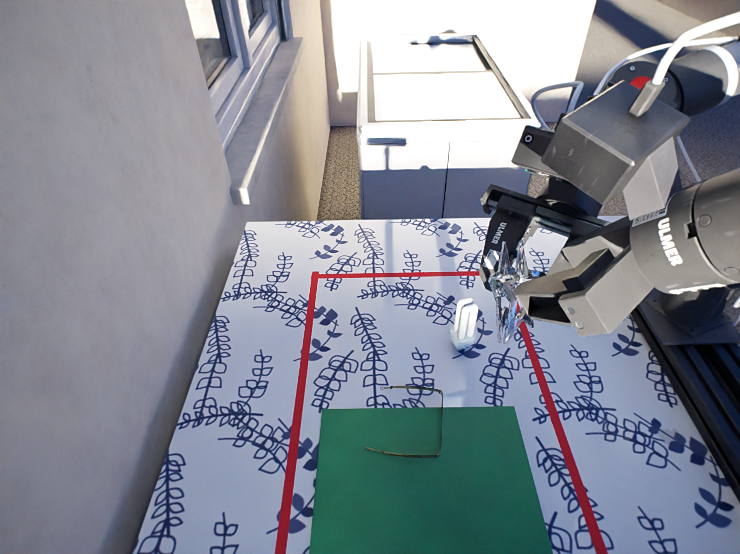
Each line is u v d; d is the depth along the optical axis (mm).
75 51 522
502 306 829
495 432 642
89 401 535
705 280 245
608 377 712
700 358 687
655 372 718
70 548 498
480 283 875
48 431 468
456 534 546
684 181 2877
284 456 625
